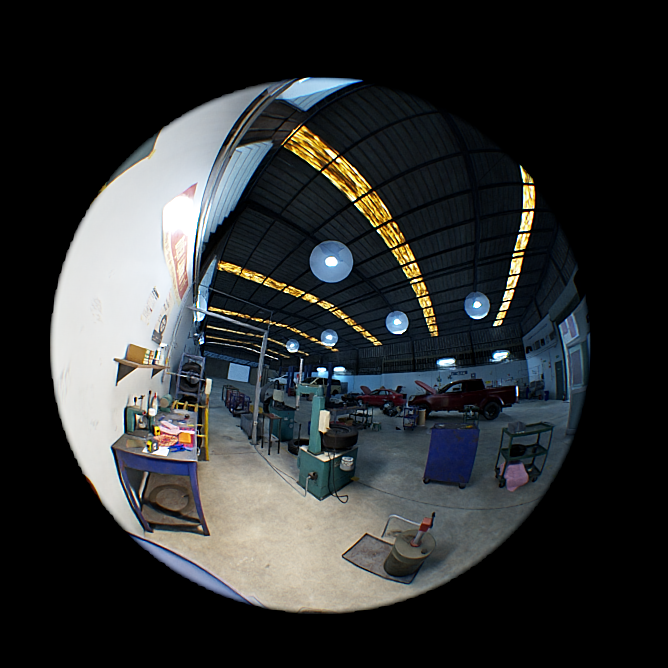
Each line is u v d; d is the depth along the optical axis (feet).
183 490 2.048
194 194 1.694
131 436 1.285
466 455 3.339
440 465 3.973
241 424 10.657
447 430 4.395
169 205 1.183
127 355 1.598
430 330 34.360
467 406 10.646
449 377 29.676
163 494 1.416
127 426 1.340
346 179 7.581
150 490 1.193
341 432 5.879
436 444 4.512
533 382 10.900
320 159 5.867
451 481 3.259
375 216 11.207
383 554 1.185
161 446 1.686
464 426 4.336
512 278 10.844
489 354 23.573
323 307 34.151
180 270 3.694
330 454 5.001
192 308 7.074
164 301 3.296
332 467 4.718
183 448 2.055
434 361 35.249
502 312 18.216
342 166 6.417
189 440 2.462
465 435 3.728
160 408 3.404
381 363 48.187
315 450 4.932
